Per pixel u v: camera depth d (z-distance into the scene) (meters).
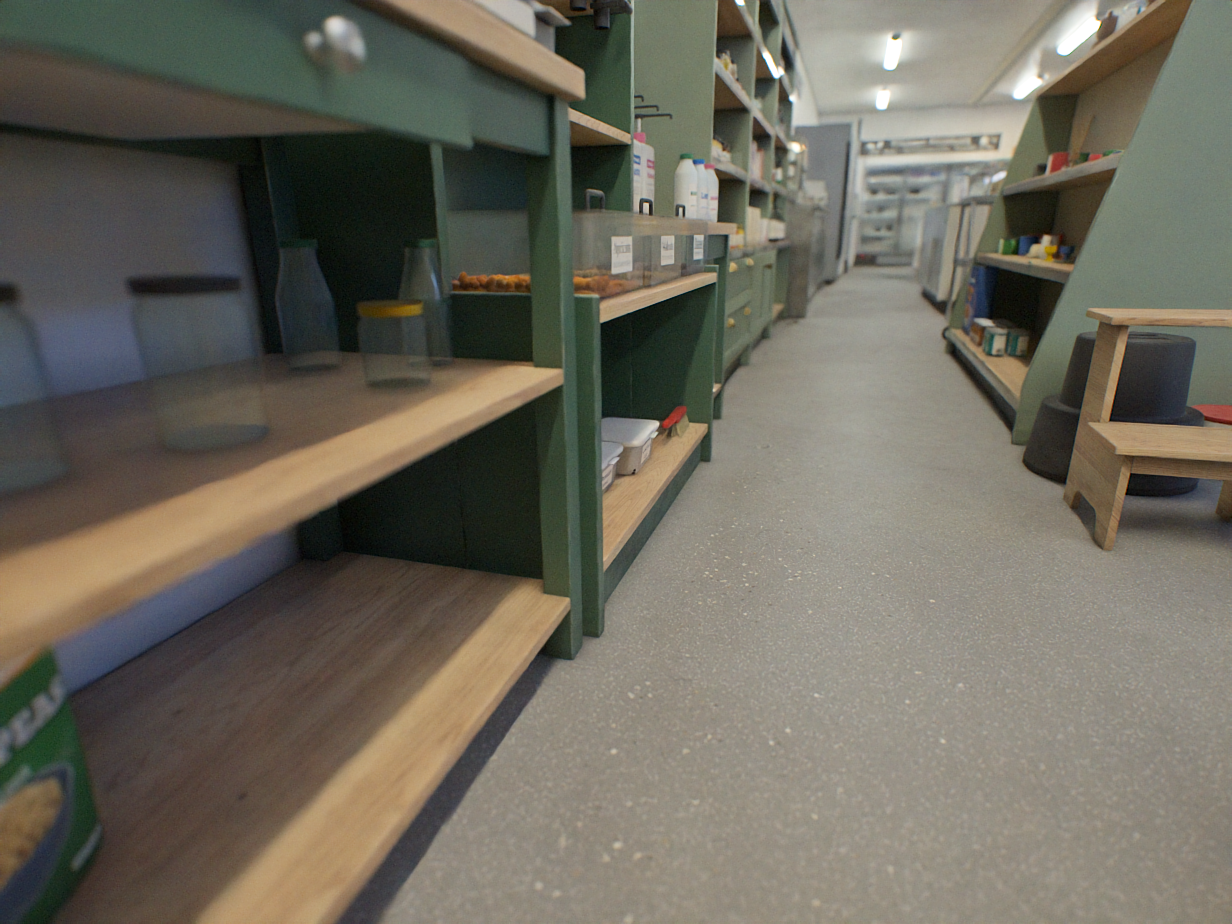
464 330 1.167
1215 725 1.051
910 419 2.736
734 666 1.185
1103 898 0.782
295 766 0.804
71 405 0.835
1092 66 3.050
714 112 3.543
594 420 1.145
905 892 0.785
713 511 1.844
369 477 0.633
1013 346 3.201
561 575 1.157
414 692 0.929
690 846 0.842
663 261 1.544
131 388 0.926
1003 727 1.042
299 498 0.552
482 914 0.761
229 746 0.837
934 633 1.282
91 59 0.377
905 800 0.909
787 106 5.441
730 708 1.081
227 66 0.453
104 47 0.381
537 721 1.055
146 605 1.039
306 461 0.628
